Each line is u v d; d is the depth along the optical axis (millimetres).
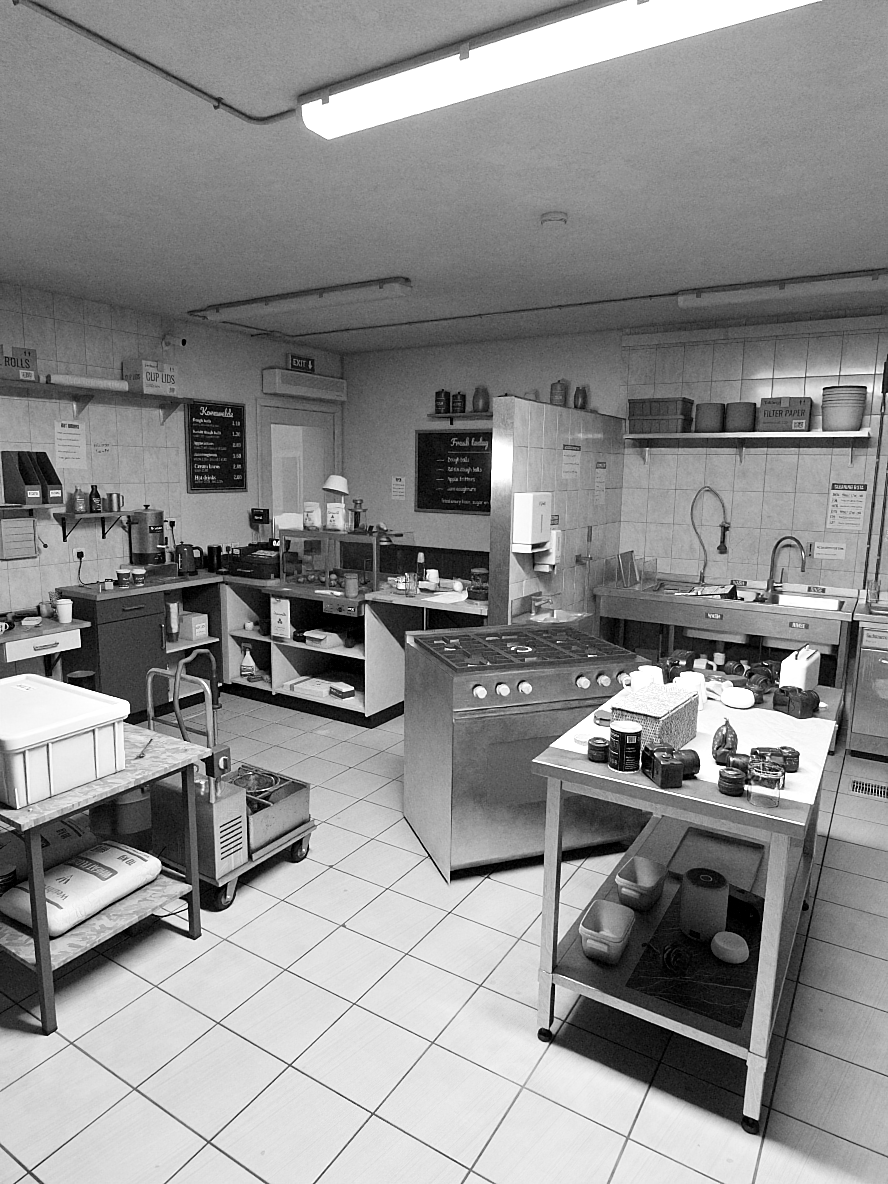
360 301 4303
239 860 2897
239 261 3798
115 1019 2285
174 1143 1865
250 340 5916
